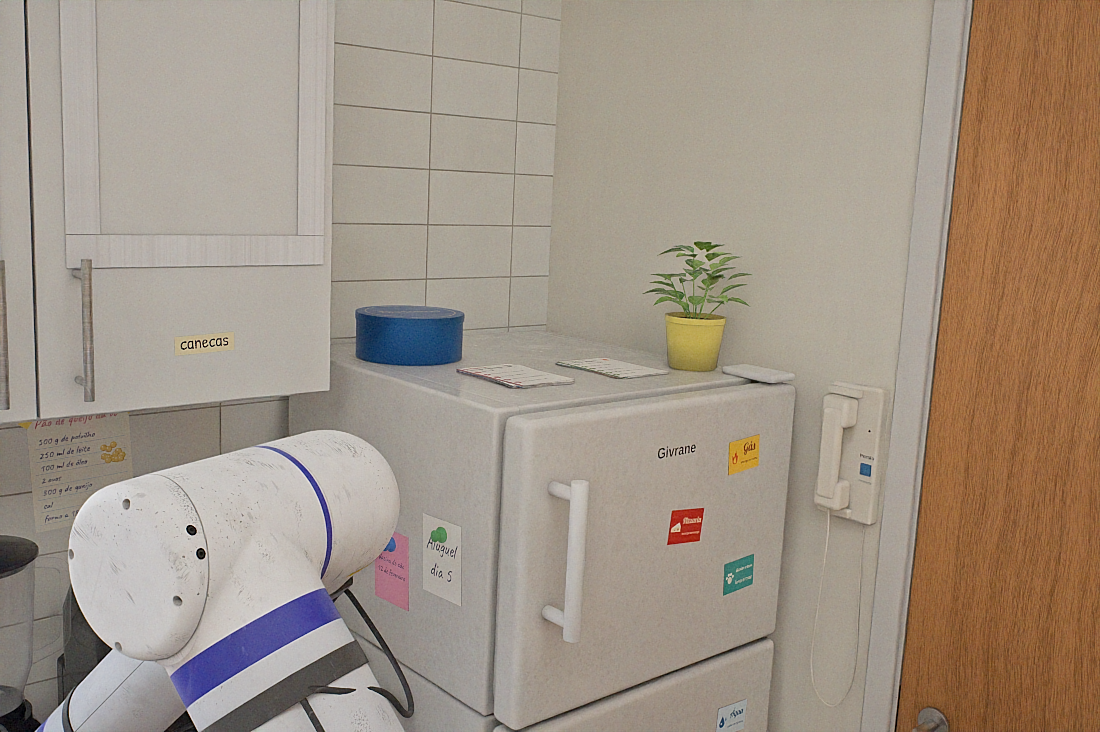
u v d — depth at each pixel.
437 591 1.500
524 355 1.809
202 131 1.357
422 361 1.659
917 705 1.629
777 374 1.666
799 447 1.758
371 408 1.598
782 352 1.770
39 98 1.228
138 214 1.321
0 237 1.224
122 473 1.682
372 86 1.865
